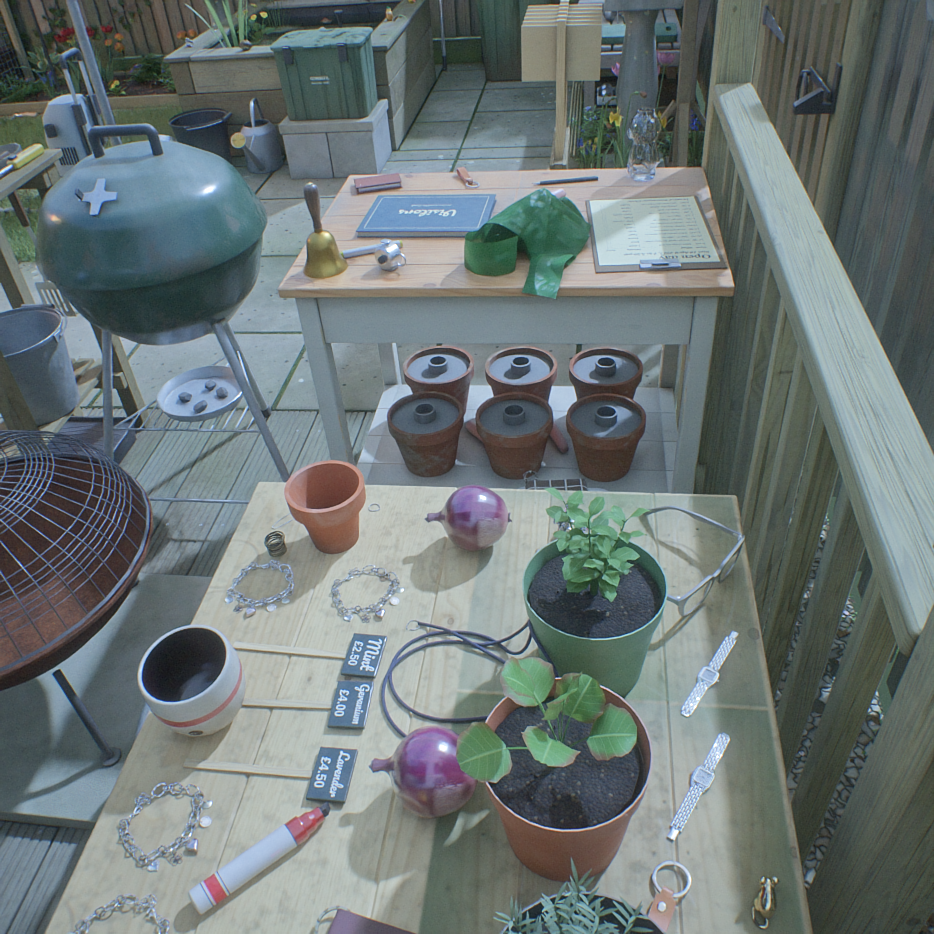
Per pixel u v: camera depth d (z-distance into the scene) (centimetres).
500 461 185.0
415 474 192.2
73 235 159.6
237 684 76.5
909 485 72.5
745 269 151.4
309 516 90.8
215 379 212.9
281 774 75.0
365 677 82.5
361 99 375.5
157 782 75.5
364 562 95.4
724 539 94.2
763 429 126.8
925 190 141.7
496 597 89.9
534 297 148.2
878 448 76.7
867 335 91.7
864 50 164.9
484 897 65.6
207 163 171.2
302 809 72.5
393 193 182.3
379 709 80.0
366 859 68.7
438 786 66.8
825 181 185.9
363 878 67.5
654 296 145.2
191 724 74.4
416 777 67.0
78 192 157.7
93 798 150.0
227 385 210.3
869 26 162.0
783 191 123.9
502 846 68.7
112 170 163.1
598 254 151.1
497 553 95.0
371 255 158.5
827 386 85.3
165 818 72.7
